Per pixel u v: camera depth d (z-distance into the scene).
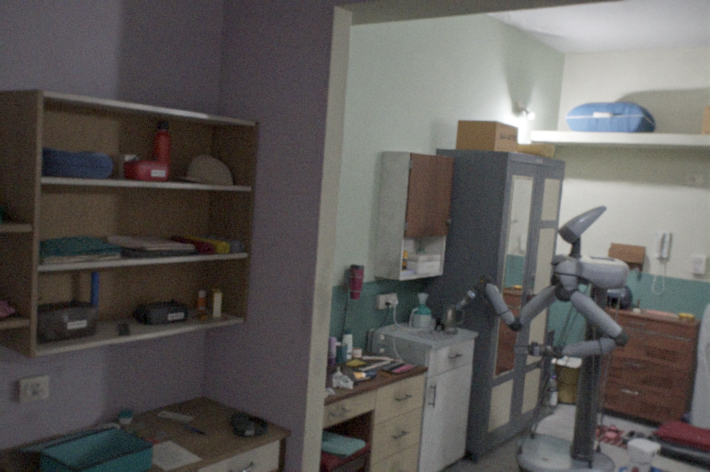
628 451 2.428
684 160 5.429
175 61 2.828
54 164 2.231
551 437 4.193
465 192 4.333
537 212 4.586
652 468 2.521
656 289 5.586
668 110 5.489
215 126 3.002
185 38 2.853
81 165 2.257
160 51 2.766
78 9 2.475
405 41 4.087
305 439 2.784
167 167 2.584
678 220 5.469
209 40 2.951
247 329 2.960
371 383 3.455
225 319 2.876
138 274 2.799
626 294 5.494
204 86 2.959
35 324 2.203
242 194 2.911
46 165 2.231
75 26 2.474
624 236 5.728
